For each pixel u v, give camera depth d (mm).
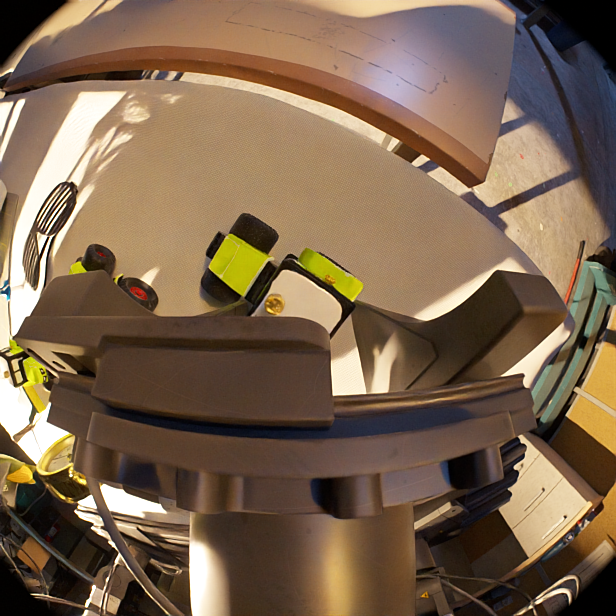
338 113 815
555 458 848
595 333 945
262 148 170
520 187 852
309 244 192
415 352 70
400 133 199
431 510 224
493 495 236
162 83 149
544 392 1027
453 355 52
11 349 166
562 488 577
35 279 169
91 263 161
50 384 197
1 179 151
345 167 172
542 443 1060
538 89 651
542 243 913
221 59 162
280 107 161
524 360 213
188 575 1423
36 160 156
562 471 674
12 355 157
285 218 187
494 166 838
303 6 139
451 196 176
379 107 179
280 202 184
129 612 1495
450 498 220
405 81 169
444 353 56
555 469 692
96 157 166
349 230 188
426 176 173
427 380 64
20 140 139
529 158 805
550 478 690
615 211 796
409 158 282
